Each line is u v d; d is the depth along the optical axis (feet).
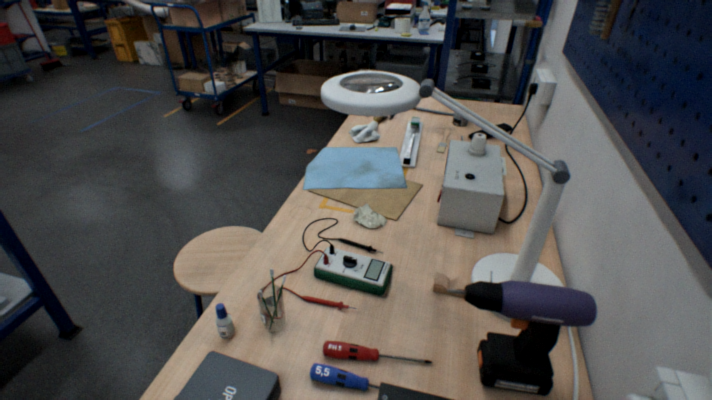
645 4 2.178
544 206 2.315
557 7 4.655
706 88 1.526
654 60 1.973
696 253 1.525
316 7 12.138
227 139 11.292
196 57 18.201
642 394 1.452
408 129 5.029
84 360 5.426
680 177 1.599
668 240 1.720
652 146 1.857
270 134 11.578
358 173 4.110
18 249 4.808
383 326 2.530
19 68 15.063
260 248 3.158
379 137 4.769
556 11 4.673
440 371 2.269
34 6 23.876
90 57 18.829
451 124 5.230
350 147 4.646
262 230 7.816
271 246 3.179
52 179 9.439
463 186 3.164
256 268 2.969
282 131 11.755
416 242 3.222
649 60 2.025
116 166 9.971
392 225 3.410
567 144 3.395
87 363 5.388
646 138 1.925
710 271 1.434
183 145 10.968
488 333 2.241
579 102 3.256
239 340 2.442
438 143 4.753
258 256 3.080
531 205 3.664
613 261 2.199
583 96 3.179
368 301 2.702
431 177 4.086
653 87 1.939
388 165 4.285
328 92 2.156
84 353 5.517
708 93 1.509
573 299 1.816
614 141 2.446
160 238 7.608
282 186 9.184
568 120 3.480
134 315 6.068
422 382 2.213
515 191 3.864
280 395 2.150
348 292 2.770
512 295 1.852
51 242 7.506
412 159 4.358
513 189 3.894
